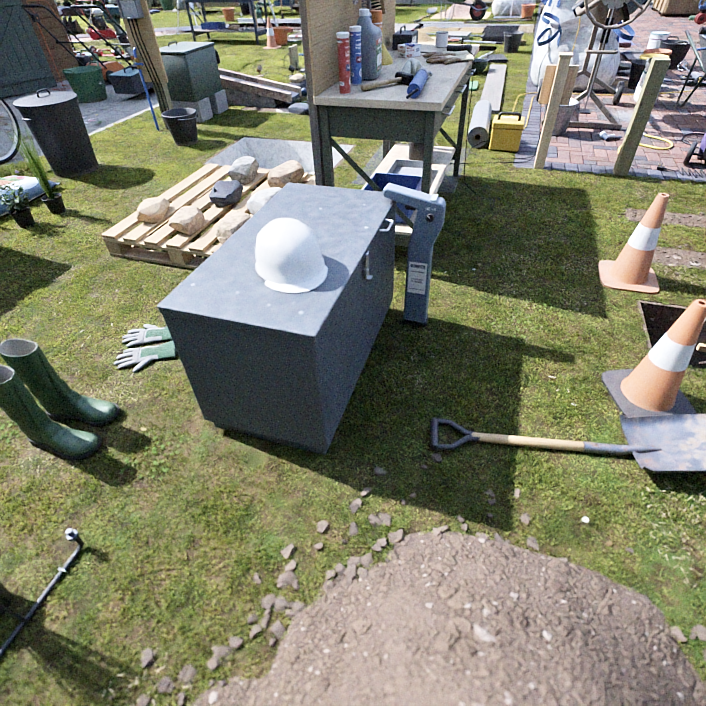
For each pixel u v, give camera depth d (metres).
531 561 1.290
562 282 2.401
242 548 1.380
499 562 1.271
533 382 1.867
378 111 2.080
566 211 3.006
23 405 1.534
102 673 1.156
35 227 3.078
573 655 0.950
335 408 1.570
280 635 1.205
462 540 1.362
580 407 1.761
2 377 1.545
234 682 1.129
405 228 2.469
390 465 1.591
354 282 1.506
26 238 2.960
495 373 1.912
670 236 2.726
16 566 1.365
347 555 1.360
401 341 2.084
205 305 1.322
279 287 1.366
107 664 1.170
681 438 1.564
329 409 1.500
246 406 1.541
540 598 1.147
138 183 3.604
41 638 1.219
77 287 2.501
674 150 3.808
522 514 1.434
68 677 1.151
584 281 2.402
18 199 2.951
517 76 6.018
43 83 6.186
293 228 1.362
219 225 2.506
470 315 2.199
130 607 1.270
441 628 1.040
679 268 2.450
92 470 1.611
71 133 3.575
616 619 1.173
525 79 5.868
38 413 1.583
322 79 2.109
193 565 1.352
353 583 1.293
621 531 1.385
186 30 11.097
